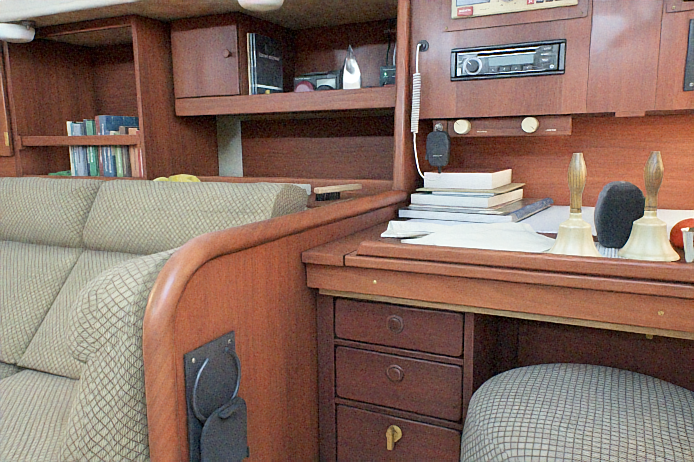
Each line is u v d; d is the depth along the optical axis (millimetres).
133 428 690
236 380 780
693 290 693
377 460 983
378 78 1793
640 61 1148
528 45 1229
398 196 1312
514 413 744
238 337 795
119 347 680
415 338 917
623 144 1427
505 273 791
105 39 2049
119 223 1310
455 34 1301
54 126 2073
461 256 821
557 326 994
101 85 2206
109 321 679
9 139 1953
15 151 1968
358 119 1877
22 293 1355
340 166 1932
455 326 883
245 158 2102
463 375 890
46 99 2040
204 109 1717
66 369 1178
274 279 870
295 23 1803
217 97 1689
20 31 1738
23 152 1973
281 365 904
